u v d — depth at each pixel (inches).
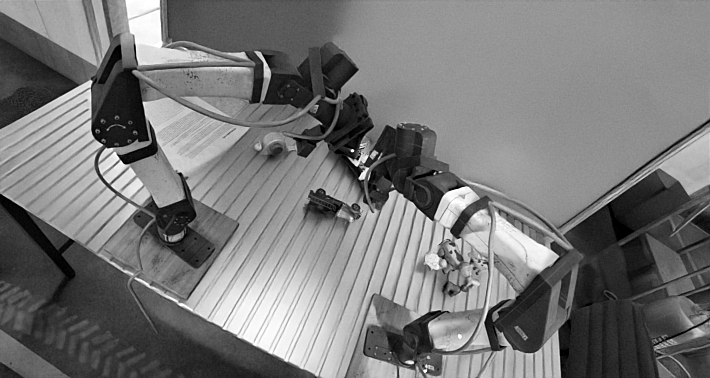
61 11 56.43
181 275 26.12
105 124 14.63
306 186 37.28
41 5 57.45
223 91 17.55
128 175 30.50
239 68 16.94
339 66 20.03
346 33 36.73
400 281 33.76
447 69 35.65
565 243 16.32
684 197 106.34
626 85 29.47
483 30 31.38
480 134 39.71
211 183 33.32
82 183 28.23
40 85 66.78
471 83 35.75
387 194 27.35
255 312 27.12
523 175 41.34
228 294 27.25
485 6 29.74
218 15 40.13
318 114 22.31
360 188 39.84
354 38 36.84
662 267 90.16
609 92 30.55
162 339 47.04
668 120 30.02
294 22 37.76
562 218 43.53
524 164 40.21
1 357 37.96
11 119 59.25
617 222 117.50
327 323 28.61
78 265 48.56
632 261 104.64
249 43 41.74
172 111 37.23
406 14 33.01
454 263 34.69
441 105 38.98
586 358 47.84
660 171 111.68
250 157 37.13
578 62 29.88
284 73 18.09
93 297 46.71
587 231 105.17
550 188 41.08
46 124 30.59
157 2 103.64
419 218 40.09
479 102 36.94
